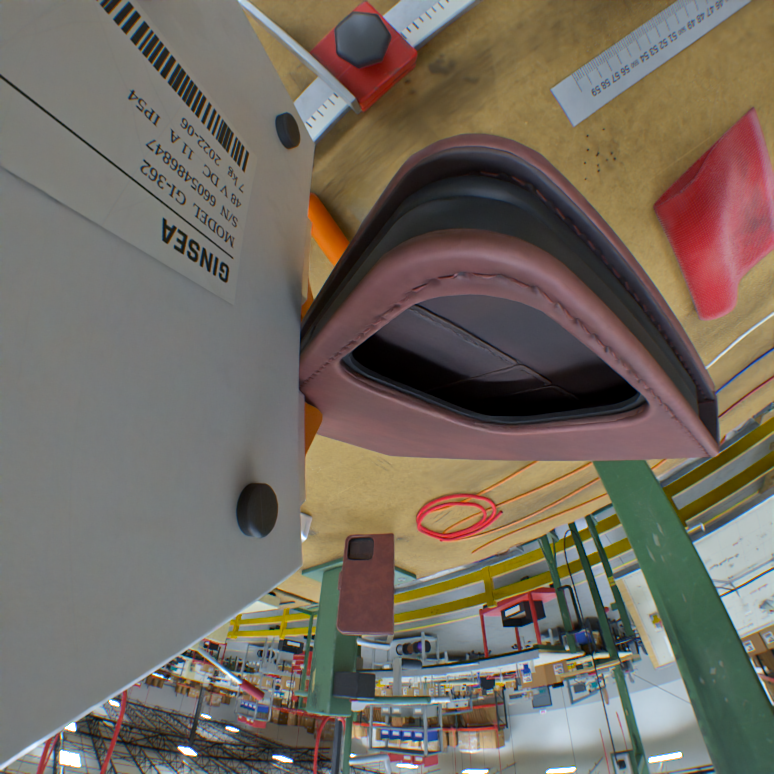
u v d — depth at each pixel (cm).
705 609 8.0
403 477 38.5
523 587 205.3
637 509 12.9
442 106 15.9
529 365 6.0
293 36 13.1
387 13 11.6
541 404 7.8
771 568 73.7
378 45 10.7
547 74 13.8
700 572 9.0
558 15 11.2
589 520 164.3
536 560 212.2
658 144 15.2
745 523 81.1
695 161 15.2
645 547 11.6
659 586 10.0
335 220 20.9
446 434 8.3
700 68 11.1
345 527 47.0
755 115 11.6
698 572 9.1
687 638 7.9
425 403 6.6
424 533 46.4
